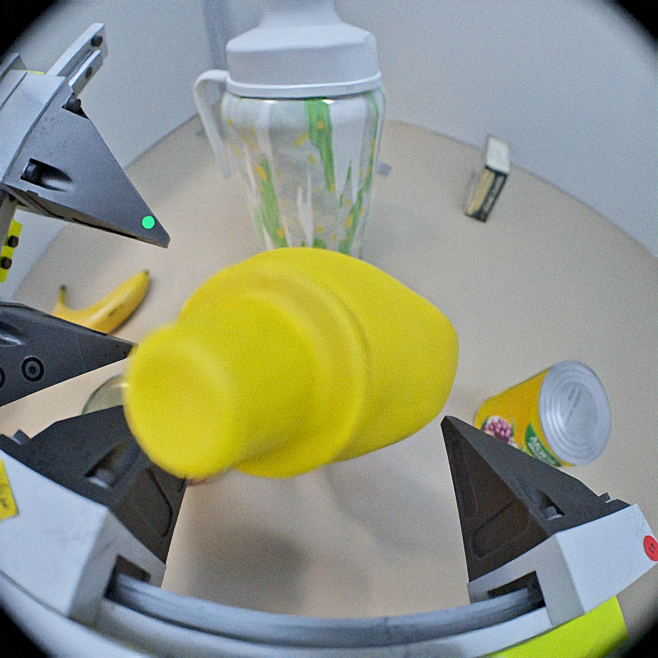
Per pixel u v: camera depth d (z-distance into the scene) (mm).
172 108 446
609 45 159
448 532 204
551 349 278
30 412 228
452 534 203
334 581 186
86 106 279
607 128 273
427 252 329
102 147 65
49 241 343
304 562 193
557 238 358
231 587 179
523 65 277
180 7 283
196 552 191
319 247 233
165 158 430
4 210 53
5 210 53
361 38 106
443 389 76
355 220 224
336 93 123
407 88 415
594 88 235
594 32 158
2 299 63
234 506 212
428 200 372
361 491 221
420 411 71
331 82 119
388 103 459
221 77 147
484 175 296
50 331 64
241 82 122
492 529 62
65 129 53
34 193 53
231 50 106
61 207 62
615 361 272
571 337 286
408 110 455
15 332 55
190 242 333
